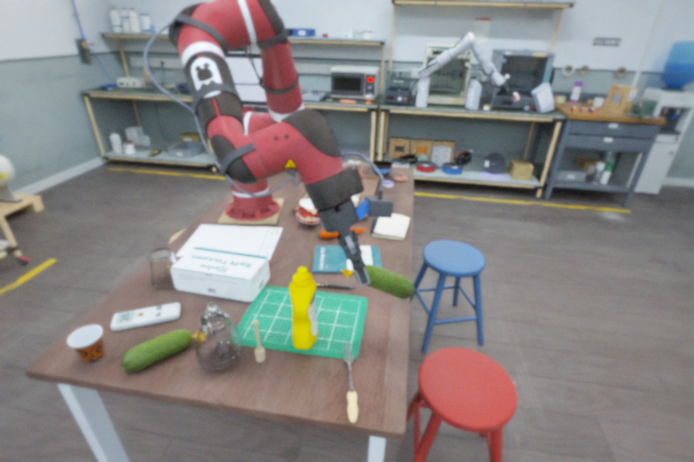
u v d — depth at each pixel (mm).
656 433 1469
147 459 1336
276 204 1477
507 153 4088
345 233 705
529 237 2867
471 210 3274
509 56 3494
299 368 796
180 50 784
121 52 4147
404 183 1769
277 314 939
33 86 3277
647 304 2182
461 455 1378
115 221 2933
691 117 3646
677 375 1725
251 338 865
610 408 1565
